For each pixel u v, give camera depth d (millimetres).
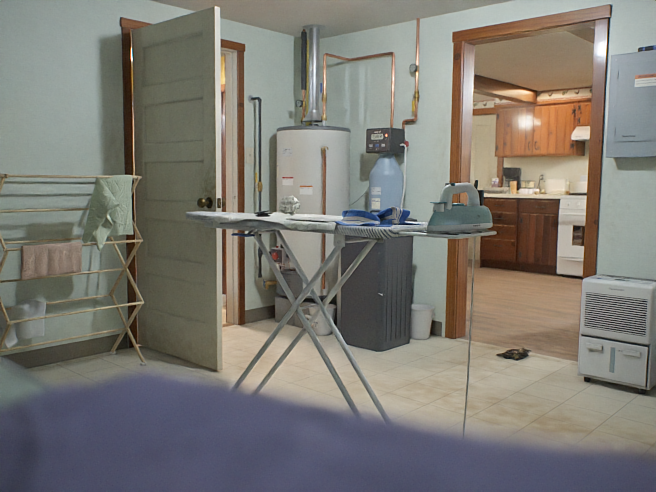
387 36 4412
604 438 2581
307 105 4913
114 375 3352
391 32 4386
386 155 4249
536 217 7232
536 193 7292
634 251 3410
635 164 3377
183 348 3619
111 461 152
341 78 4720
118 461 152
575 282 6678
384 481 124
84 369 3453
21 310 3402
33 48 3357
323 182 4272
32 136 3387
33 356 3475
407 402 2982
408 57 4306
